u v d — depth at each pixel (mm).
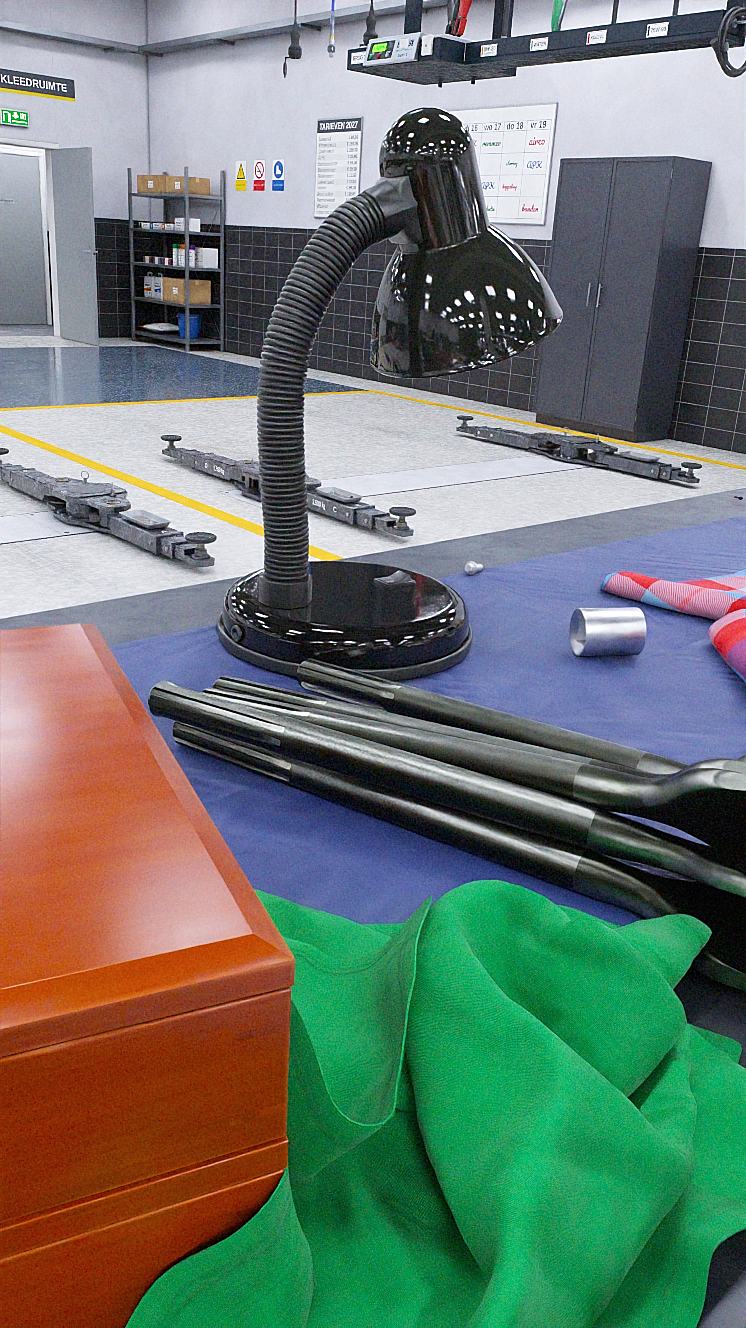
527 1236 233
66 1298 222
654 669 687
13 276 13995
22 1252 213
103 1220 218
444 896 342
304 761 484
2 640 361
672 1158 274
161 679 624
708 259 7641
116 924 217
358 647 628
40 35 11574
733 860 410
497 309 628
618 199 7559
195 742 532
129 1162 216
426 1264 265
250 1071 221
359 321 10604
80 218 11914
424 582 727
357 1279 266
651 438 8029
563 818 434
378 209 604
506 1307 221
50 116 12009
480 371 9514
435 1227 283
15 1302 217
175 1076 213
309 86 10487
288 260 11261
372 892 431
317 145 10548
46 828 250
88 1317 227
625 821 428
